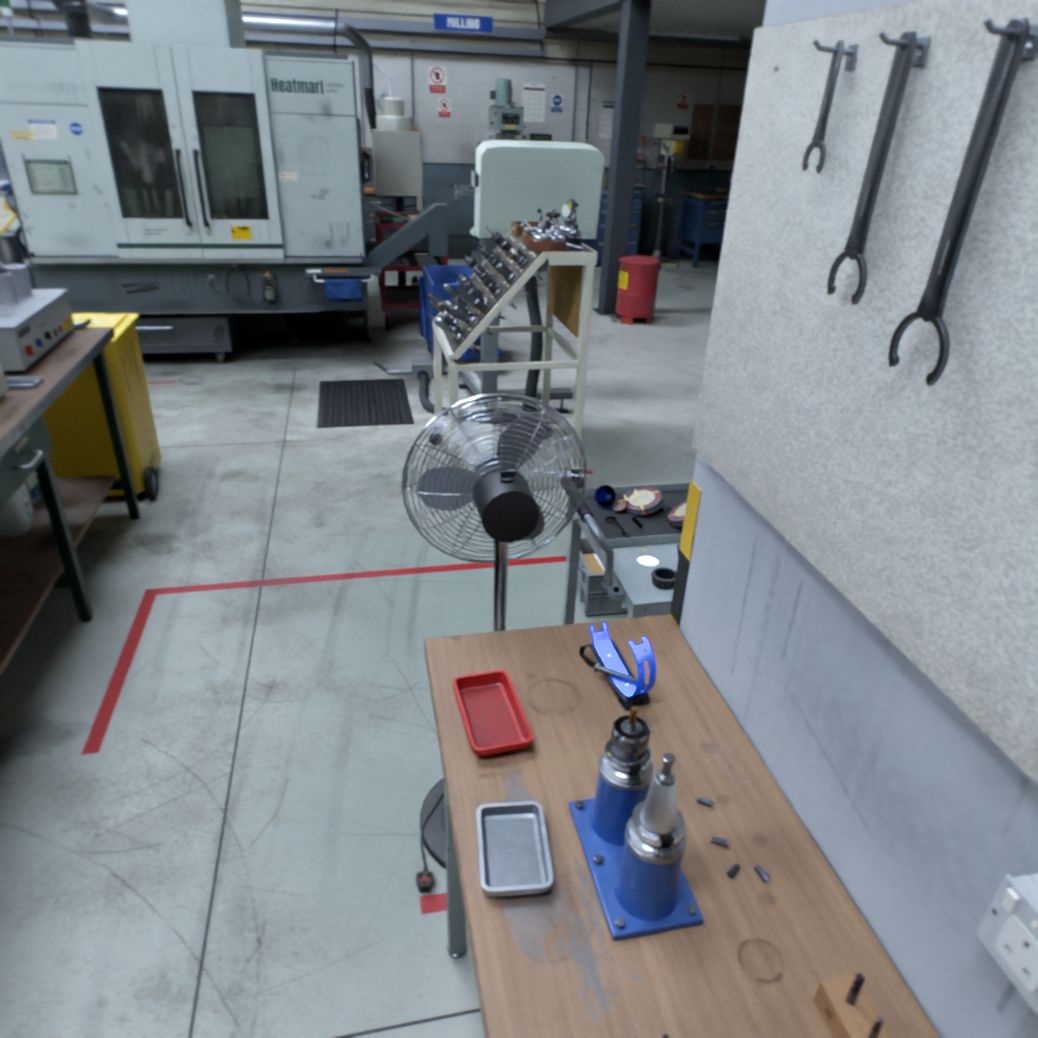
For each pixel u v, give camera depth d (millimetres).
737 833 1083
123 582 3172
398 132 6927
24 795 2200
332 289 5325
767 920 968
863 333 869
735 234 1140
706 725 1273
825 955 930
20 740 2385
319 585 3206
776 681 1162
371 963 1809
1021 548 679
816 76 922
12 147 4792
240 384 5400
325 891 1969
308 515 3741
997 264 683
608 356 6357
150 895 1941
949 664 774
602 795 1027
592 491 2140
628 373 5964
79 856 2032
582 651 1420
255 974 1776
